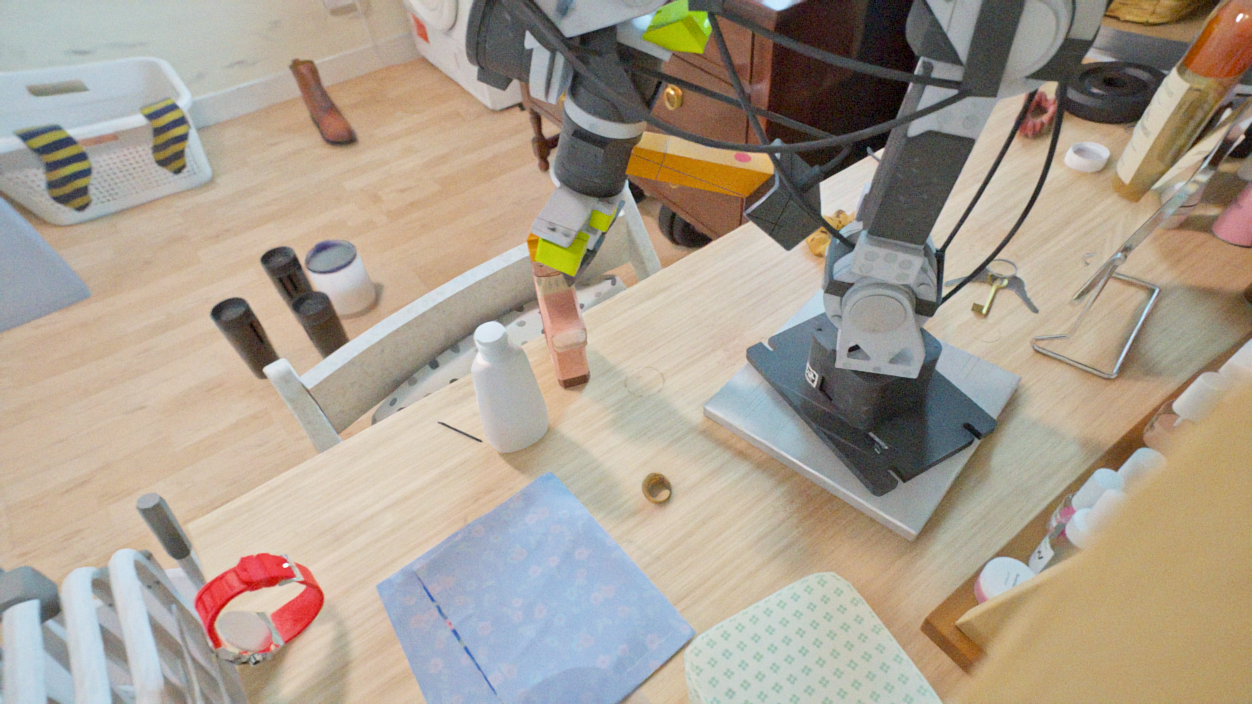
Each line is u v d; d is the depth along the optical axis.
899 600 0.520
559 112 1.963
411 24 2.741
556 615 0.521
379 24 2.744
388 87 2.717
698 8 0.390
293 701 0.495
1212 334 0.675
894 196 0.451
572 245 0.475
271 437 1.616
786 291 0.746
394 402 0.743
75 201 2.100
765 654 0.440
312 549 0.573
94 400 1.719
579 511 0.571
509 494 0.597
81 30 2.289
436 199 2.210
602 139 0.472
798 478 0.592
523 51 0.445
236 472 1.556
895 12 1.370
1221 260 0.740
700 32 0.421
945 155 0.423
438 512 0.589
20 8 2.218
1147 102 0.897
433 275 1.967
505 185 2.244
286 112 2.624
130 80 2.336
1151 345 0.669
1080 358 0.663
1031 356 0.668
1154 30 1.036
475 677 0.497
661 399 0.657
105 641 0.598
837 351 0.551
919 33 0.385
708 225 1.630
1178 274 0.730
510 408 0.583
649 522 0.572
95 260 2.082
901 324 0.516
